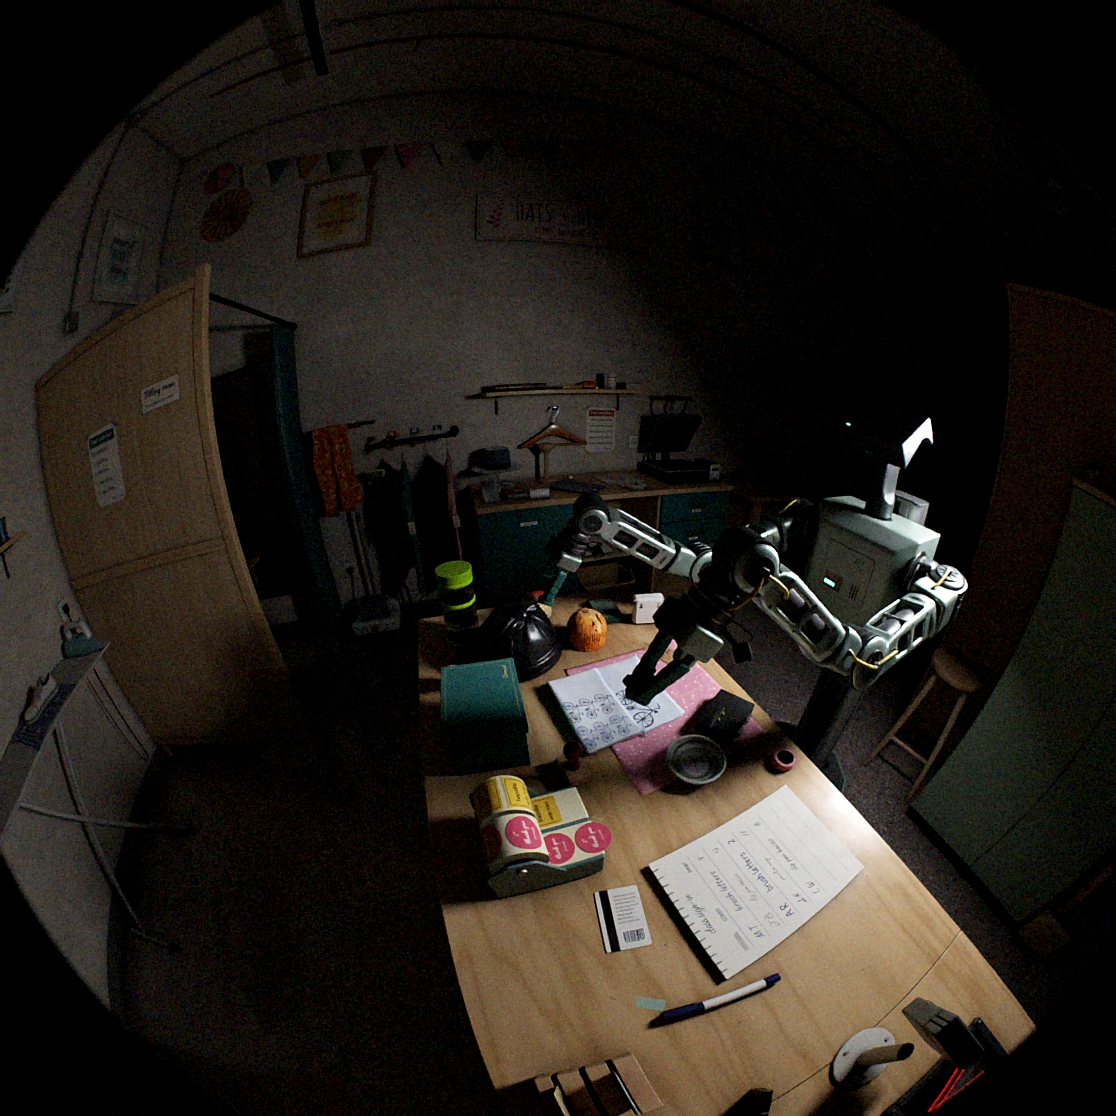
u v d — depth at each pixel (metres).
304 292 1.510
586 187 1.725
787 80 0.739
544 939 0.326
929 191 1.203
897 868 0.329
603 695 0.695
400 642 2.331
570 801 0.462
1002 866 0.550
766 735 0.605
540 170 1.591
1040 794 0.504
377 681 1.995
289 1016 0.403
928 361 3.375
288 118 0.745
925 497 3.502
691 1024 0.214
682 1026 0.213
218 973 0.403
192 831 0.885
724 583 0.424
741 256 2.210
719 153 1.741
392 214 1.474
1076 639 0.479
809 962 0.253
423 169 1.376
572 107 1.357
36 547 0.446
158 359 0.651
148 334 0.584
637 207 1.874
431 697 0.698
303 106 0.703
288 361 1.545
